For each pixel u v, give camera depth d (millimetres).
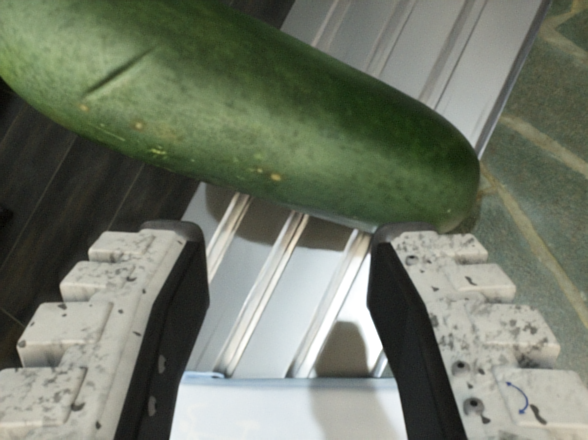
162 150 151
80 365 68
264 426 220
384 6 274
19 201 1609
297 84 155
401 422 202
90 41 131
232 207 275
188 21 141
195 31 141
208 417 230
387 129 170
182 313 91
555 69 230
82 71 133
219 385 234
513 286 85
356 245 251
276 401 221
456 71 249
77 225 1492
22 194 1614
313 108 157
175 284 88
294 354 238
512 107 233
